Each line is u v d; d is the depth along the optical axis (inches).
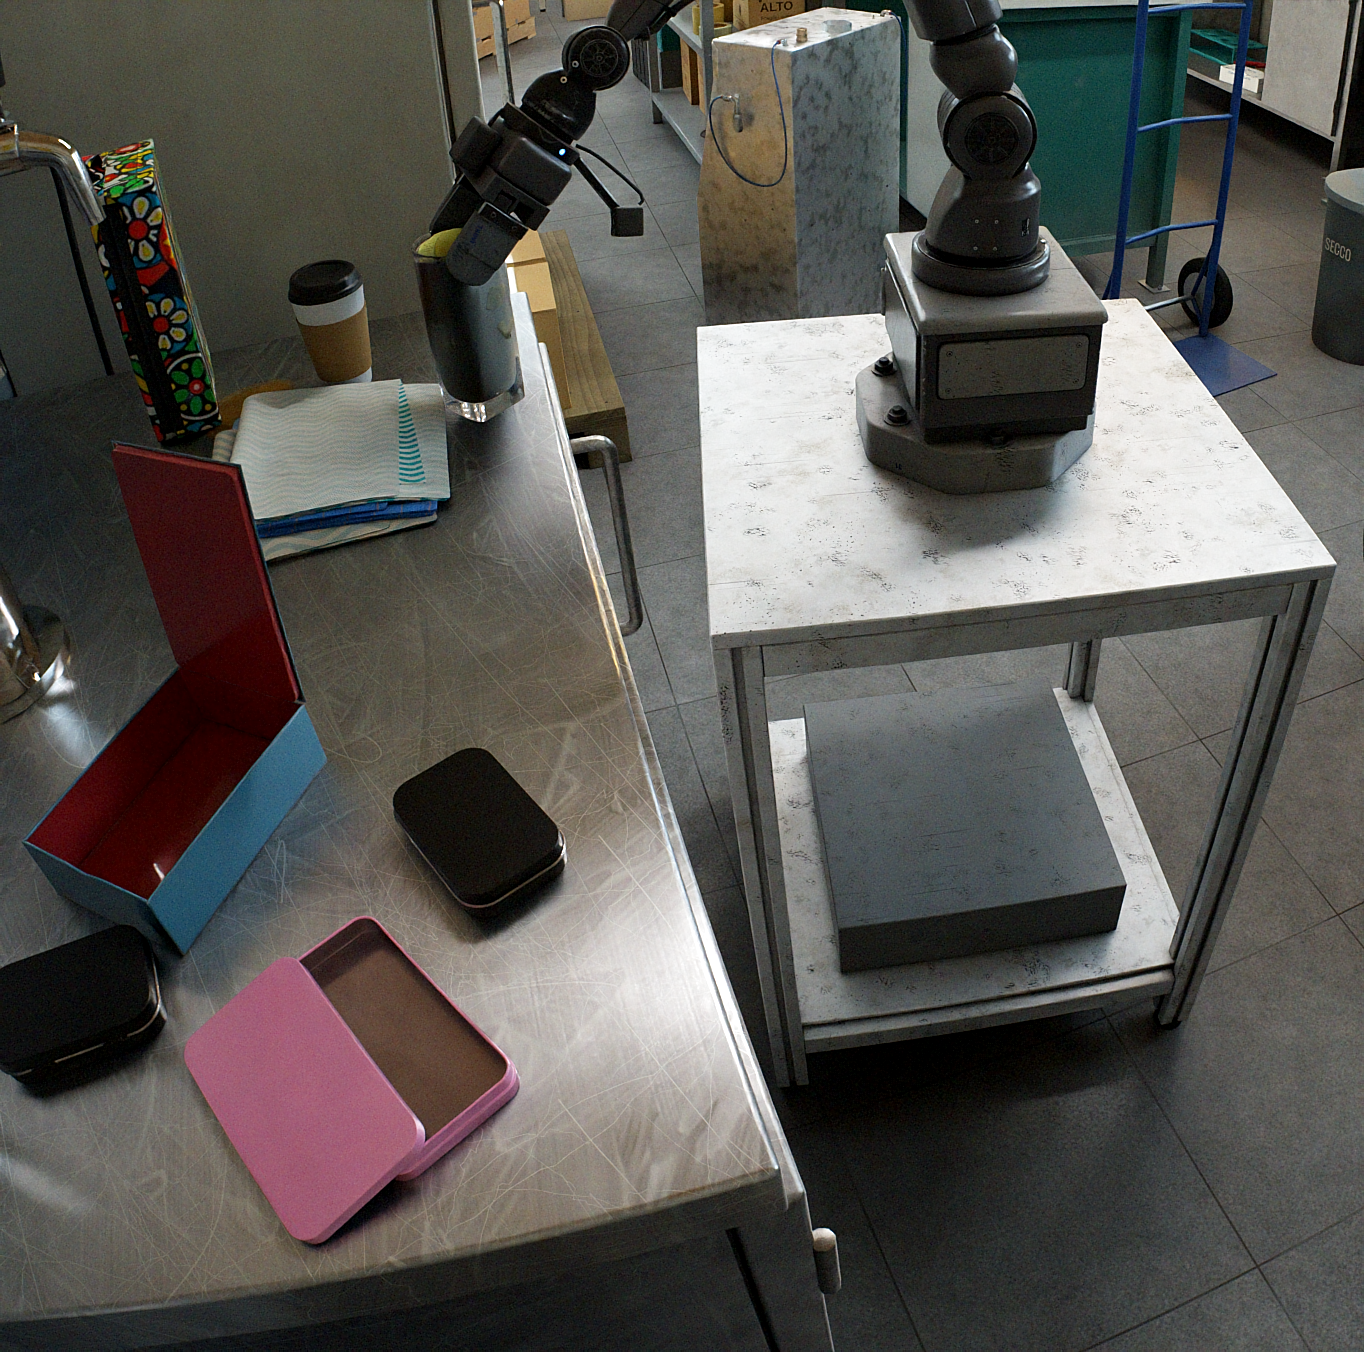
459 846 20.50
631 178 164.30
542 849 20.59
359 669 25.56
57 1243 13.24
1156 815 68.73
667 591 86.32
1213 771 71.71
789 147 101.14
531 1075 17.38
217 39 38.08
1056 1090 53.28
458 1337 16.72
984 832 55.71
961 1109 52.42
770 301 111.31
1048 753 60.21
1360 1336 41.22
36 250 38.74
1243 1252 45.38
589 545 33.41
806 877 57.83
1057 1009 52.51
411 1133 15.42
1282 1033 55.54
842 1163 49.83
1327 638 82.40
